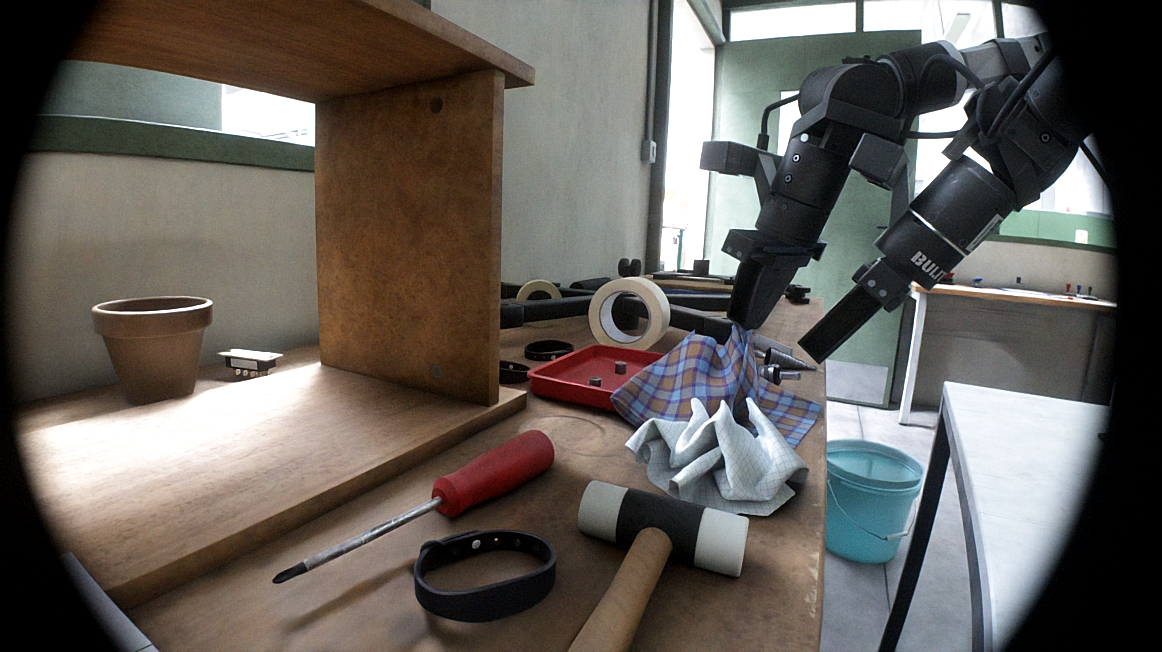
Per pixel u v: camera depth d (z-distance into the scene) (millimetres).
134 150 495
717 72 2925
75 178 446
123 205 497
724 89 2868
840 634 1060
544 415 476
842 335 375
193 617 196
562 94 1342
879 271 316
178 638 181
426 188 453
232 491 281
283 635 195
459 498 288
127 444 324
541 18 1208
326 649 191
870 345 2653
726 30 3040
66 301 453
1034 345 2405
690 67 10507
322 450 346
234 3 266
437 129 439
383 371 512
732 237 403
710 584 245
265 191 652
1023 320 2425
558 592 238
